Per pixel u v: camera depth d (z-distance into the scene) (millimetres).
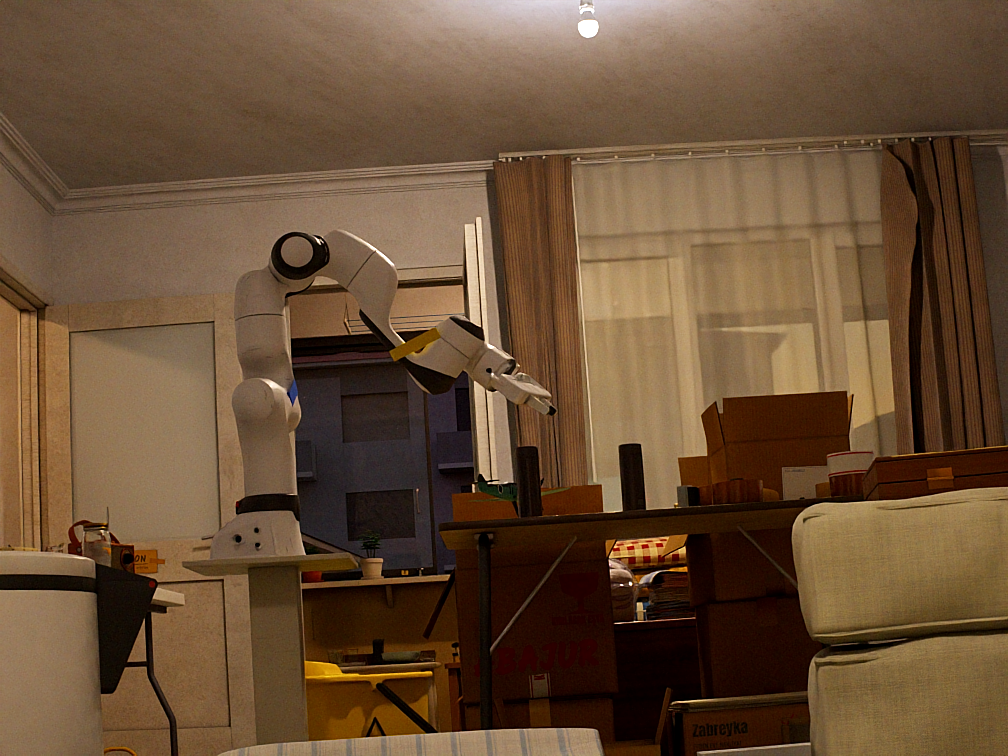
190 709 6576
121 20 5240
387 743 2015
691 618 4347
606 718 3852
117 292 7025
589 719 3852
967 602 1528
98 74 5696
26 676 1937
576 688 3875
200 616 6643
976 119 6805
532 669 3881
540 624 3901
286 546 3389
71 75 5682
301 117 6317
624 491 3460
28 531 6757
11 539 6831
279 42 5543
